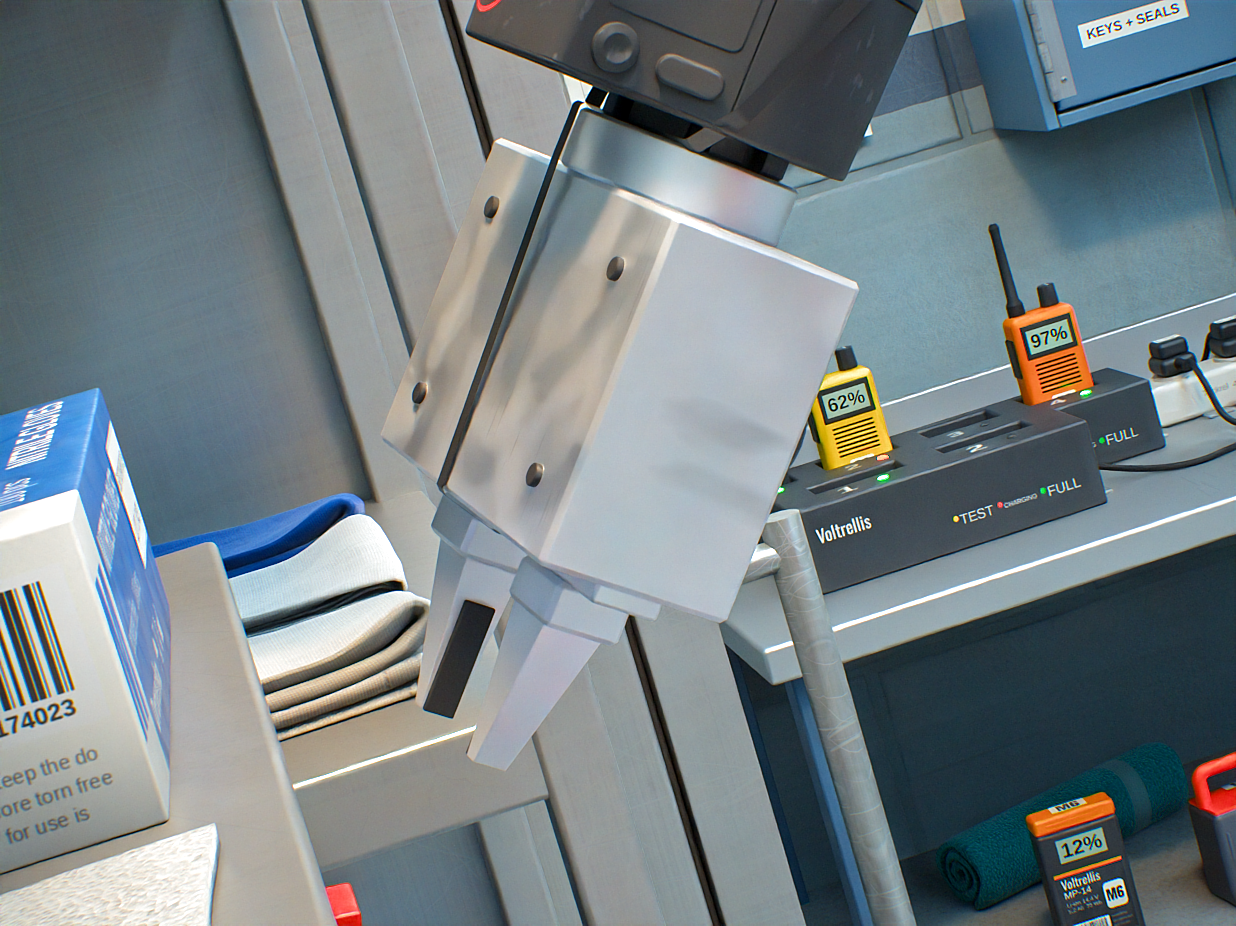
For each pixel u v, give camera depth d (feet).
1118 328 9.496
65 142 4.879
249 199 4.938
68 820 2.052
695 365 2.442
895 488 8.055
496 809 3.348
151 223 4.917
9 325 4.899
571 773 3.352
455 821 3.342
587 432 2.429
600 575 2.456
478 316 2.705
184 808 2.088
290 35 4.918
